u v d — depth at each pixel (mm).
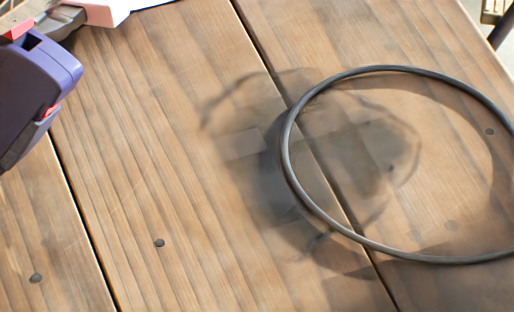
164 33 884
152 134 828
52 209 790
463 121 840
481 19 1916
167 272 763
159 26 888
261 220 788
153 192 799
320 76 862
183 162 814
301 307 750
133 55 871
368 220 788
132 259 768
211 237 779
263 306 750
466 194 803
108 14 863
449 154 823
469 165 818
